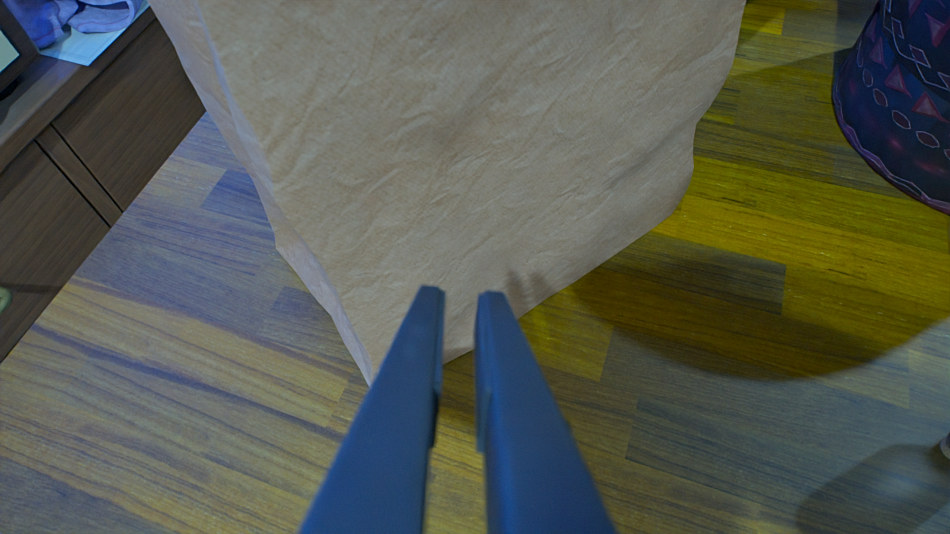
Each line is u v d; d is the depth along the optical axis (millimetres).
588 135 312
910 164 449
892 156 459
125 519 371
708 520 351
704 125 517
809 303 422
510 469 74
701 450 373
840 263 437
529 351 100
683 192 438
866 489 355
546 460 76
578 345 415
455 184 282
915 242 443
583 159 325
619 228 417
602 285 439
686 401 390
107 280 467
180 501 375
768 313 419
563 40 253
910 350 399
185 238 484
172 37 305
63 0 590
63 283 649
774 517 350
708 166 492
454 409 396
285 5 170
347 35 189
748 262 442
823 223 456
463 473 374
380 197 255
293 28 176
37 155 582
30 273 609
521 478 73
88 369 427
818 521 348
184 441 395
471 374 408
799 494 356
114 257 478
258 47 174
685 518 353
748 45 567
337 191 234
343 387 409
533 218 343
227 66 174
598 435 381
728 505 355
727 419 382
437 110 234
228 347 430
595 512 69
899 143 450
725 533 347
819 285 429
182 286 460
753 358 403
